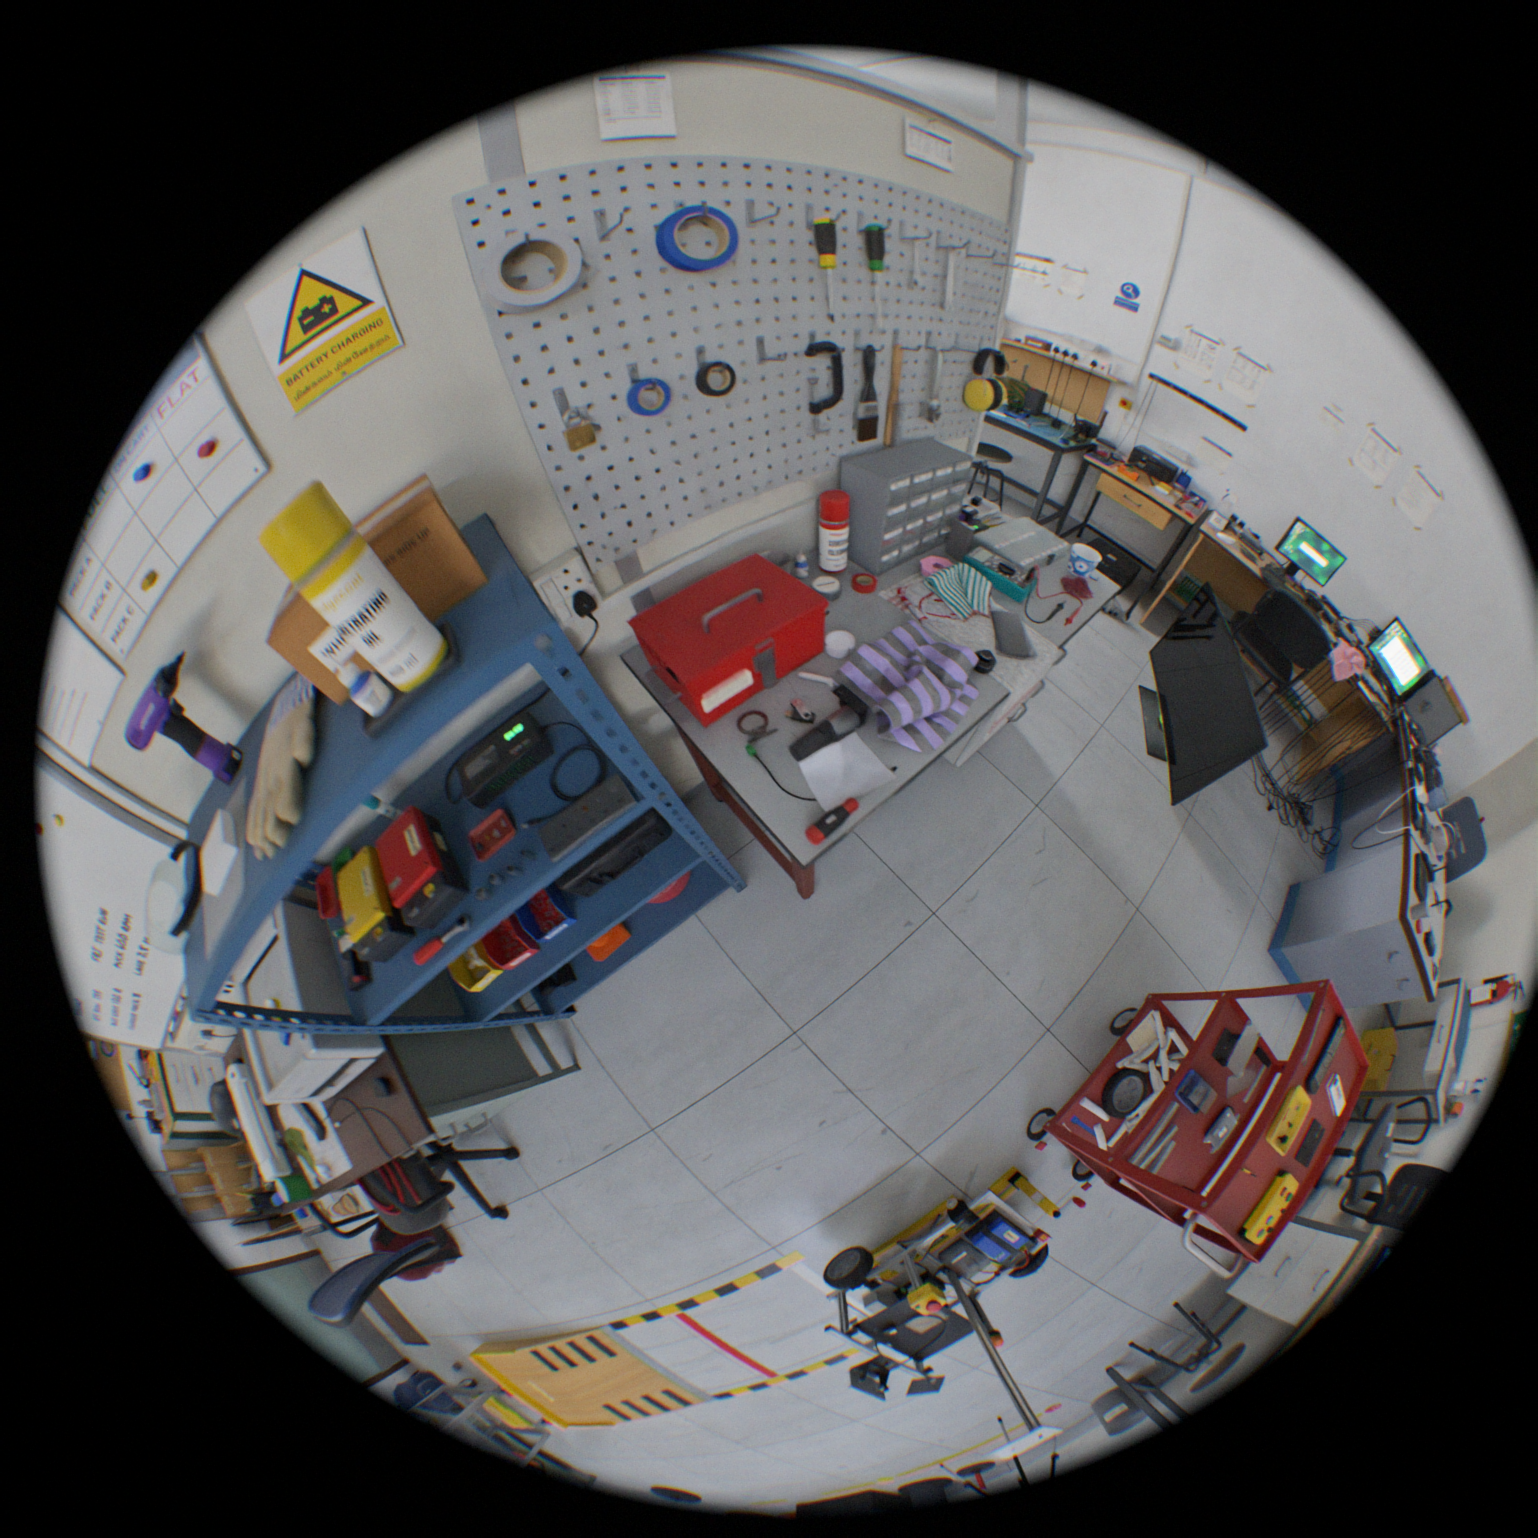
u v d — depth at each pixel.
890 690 0.740
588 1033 1.174
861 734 0.736
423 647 0.264
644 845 0.894
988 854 1.418
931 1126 1.027
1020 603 0.890
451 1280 0.535
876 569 0.907
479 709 0.683
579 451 0.457
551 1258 0.730
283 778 0.224
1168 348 0.918
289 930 0.419
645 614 0.690
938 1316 0.469
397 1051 0.552
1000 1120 1.014
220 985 0.160
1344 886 0.852
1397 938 0.473
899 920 1.334
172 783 0.192
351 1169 0.333
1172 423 1.270
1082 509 2.180
